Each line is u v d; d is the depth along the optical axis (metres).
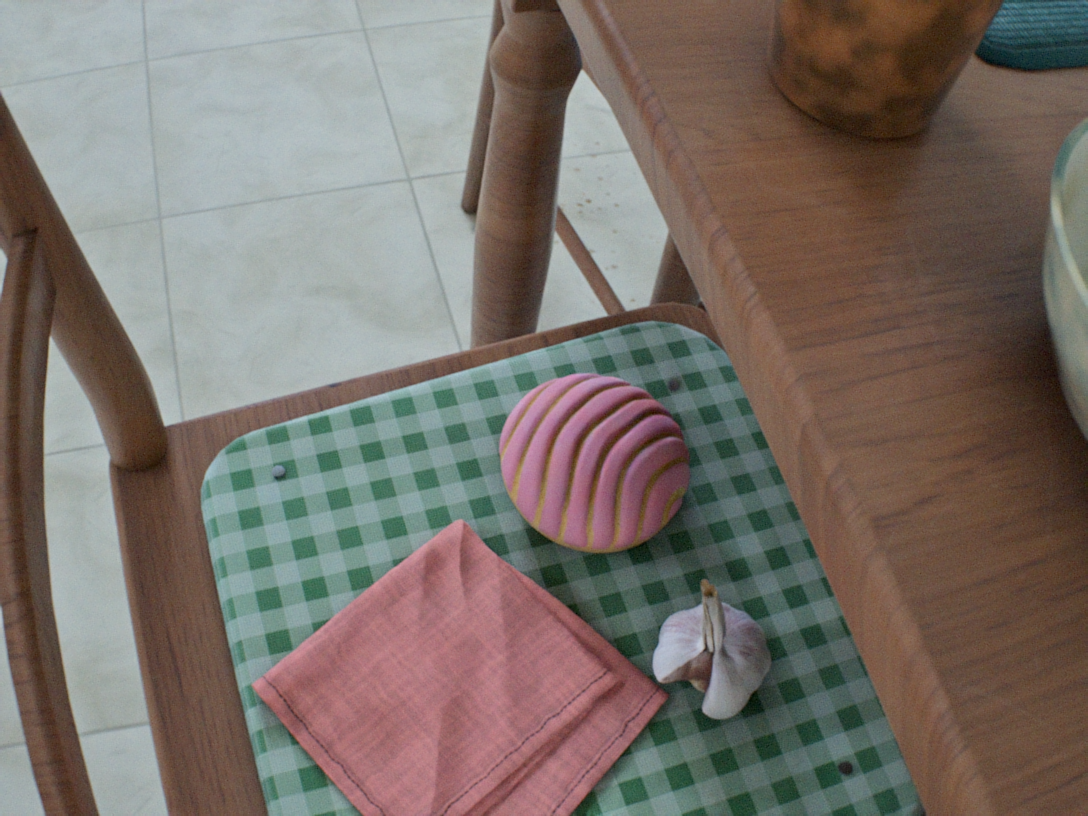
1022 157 0.396
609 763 0.542
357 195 1.384
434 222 1.371
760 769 0.549
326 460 0.626
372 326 1.272
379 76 1.516
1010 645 0.282
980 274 0.358
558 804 0.527
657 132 0.383
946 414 0.323
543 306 1.313
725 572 0.611
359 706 0.543
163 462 0.637
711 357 0.694
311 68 1.514
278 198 1.370
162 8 1.569
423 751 0.534
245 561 0.586
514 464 0.592
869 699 0.575
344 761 0.528
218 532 0.595
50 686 0.365
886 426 0.319
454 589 0.585
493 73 0.734
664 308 0.739
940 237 0.366
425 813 0.517
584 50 0.433
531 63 0.712
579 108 1.517
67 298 0.511
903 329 0.340
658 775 0.543
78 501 1.108
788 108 0.395
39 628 0.376
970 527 0.302
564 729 0.548
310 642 0.557
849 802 0.542
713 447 0.657
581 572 0.603
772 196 0.367
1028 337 0.345
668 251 0.920
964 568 0.294
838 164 0.380
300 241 1.333
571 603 0.592
